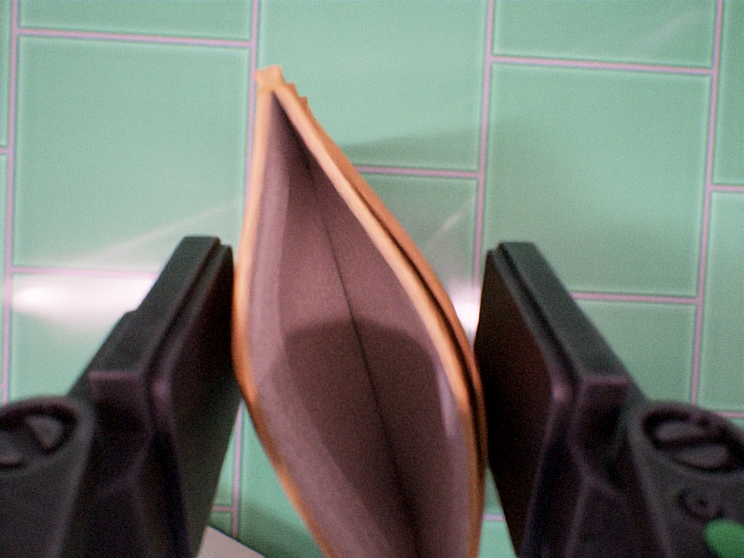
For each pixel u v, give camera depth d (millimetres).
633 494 53
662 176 151
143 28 146
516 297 78
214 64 147
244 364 77
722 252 152
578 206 151
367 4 147
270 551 152
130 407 60
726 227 152
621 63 150
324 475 96
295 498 78
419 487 133
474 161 149
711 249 152
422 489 129
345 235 138
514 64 149
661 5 150
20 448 54
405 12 148
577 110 150
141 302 72
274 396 87
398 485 147
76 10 145
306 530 152
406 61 148
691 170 151
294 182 120
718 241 152
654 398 153
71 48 145
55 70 145
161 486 66
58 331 148
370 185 149
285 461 80
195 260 83
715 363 153
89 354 148
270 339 96
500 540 153
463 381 80
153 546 63
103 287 148
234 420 97
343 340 143
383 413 147
